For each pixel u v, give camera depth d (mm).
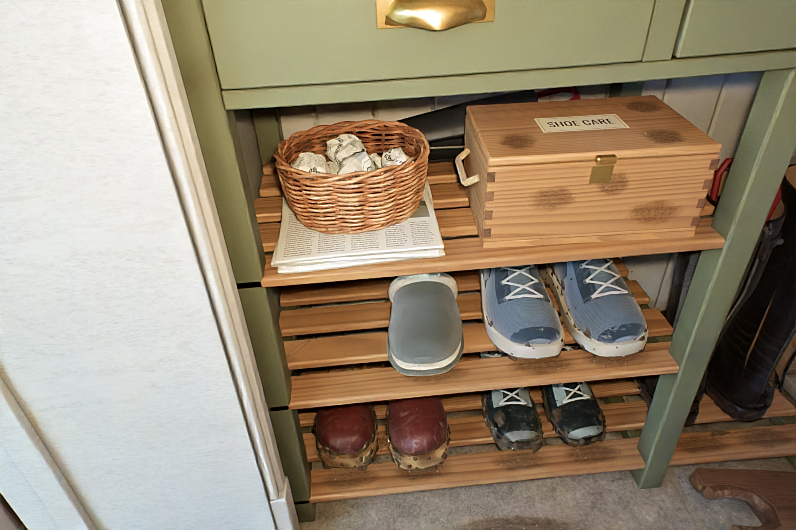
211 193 516
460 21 458
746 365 906
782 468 953
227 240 587
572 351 799
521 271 815
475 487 939
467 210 729
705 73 530
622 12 487
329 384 764
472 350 818
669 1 490
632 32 498
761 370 883
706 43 510
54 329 547
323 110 886
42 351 561
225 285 557
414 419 880
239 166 548
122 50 409
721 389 966
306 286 952
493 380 759
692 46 510
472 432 953
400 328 765
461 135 808
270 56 480
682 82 917
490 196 613
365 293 930
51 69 413
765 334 857
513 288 812
